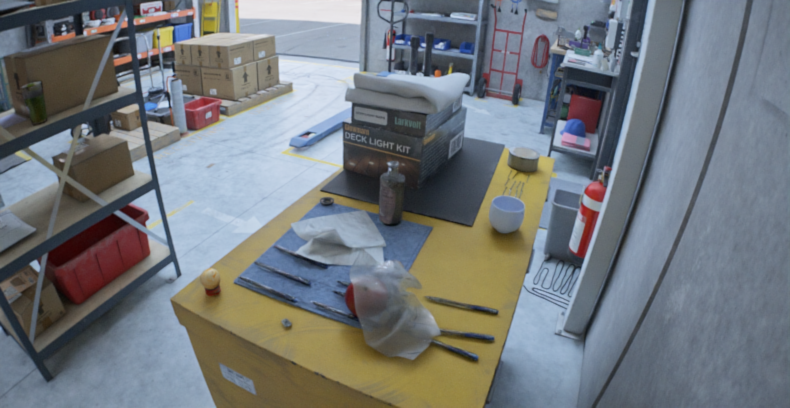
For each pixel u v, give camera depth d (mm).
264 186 3015
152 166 1780
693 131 980
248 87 4567
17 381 1335
